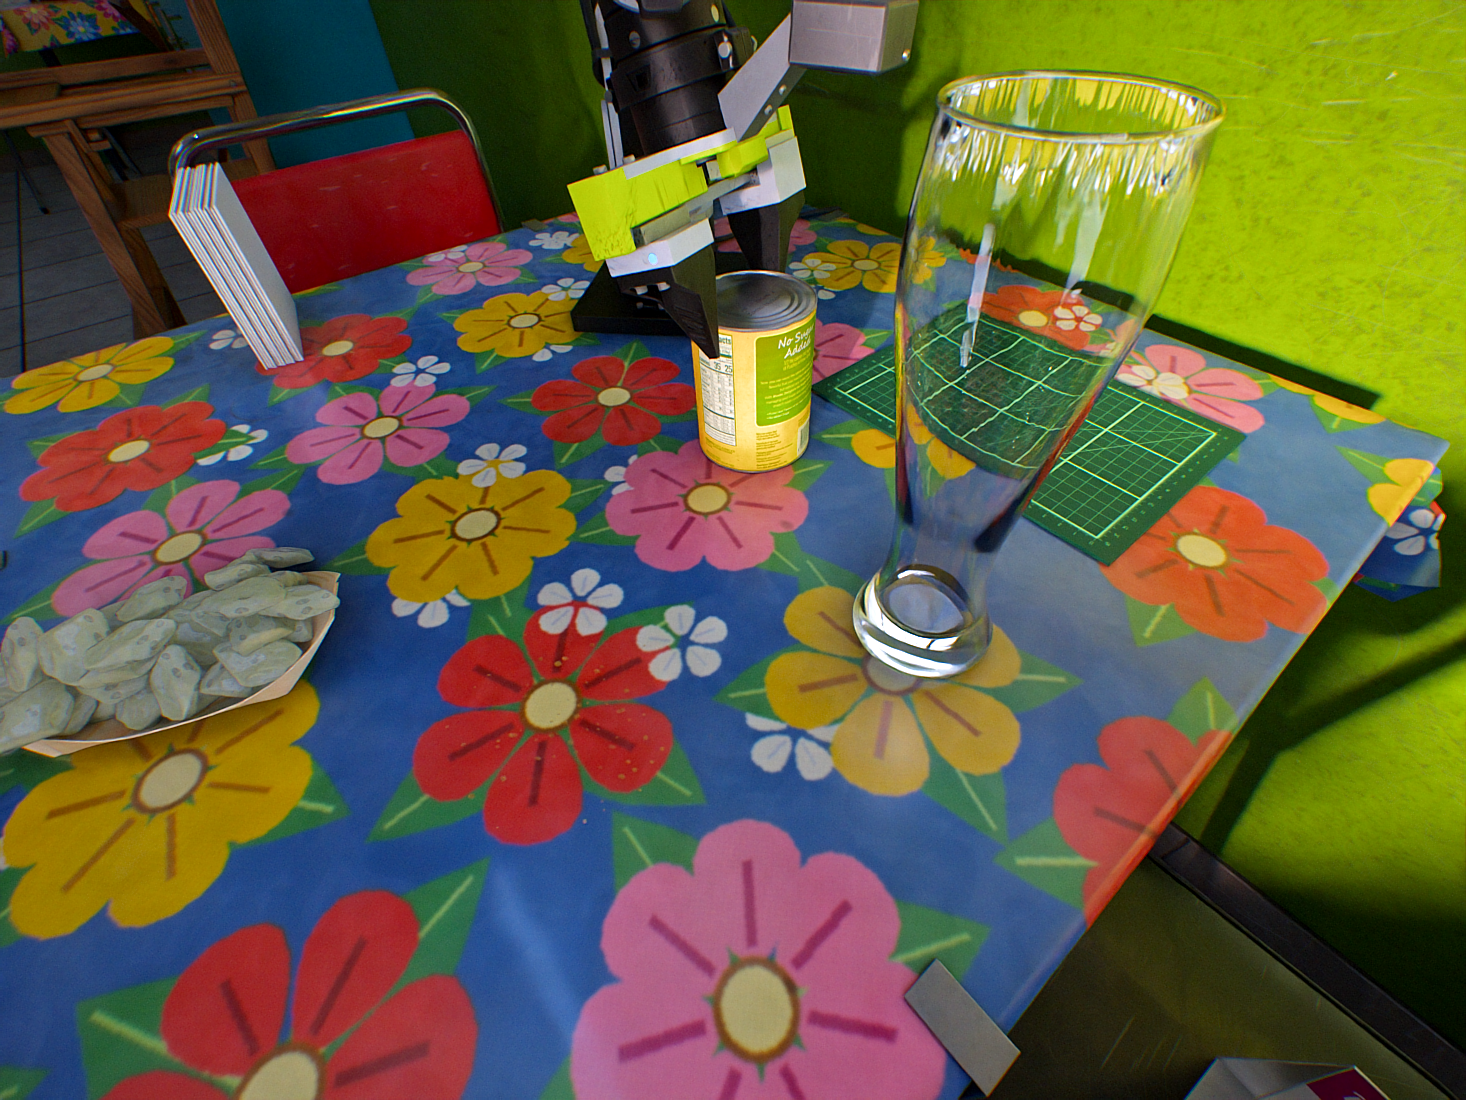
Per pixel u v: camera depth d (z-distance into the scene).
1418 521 0.465
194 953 0.239
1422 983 0.721
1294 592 0.340
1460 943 0.666
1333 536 0.367
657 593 0.354
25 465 0.453
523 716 0.304
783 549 0.373
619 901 0.247
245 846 0.266
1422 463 0.408
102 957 0.239
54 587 0.371
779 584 0.355
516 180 1.593
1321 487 0.396
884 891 0.247
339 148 1.934
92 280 2.532
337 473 0.436
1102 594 0.343
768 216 0.381
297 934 0.243
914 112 0.703
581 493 0.414
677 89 0.300
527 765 0.287
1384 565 0.493
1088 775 0.275
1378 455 0.415
